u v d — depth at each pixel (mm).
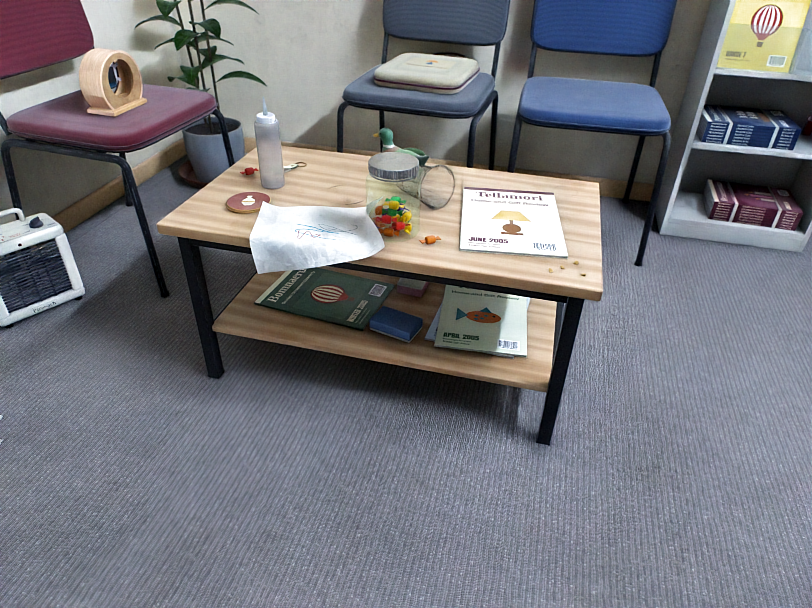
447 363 1323
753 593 1065
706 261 2029
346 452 1308
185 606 1022
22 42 1676
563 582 1073
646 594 1059
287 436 1342
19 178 1883
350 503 1200
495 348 1351
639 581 1078
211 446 1313
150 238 1679
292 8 2350
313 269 1622
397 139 2547
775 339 1680
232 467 1267
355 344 1370
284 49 2450
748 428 1396
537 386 1272
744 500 1229
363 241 1184
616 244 2113
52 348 1573
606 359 1590
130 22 2251
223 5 2411
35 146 1621
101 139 1547
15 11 1651
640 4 1981
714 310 1790
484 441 1343
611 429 1383
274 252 1183
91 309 1719
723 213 2117
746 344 1658
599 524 1174
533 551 1122
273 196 1348
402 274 1186
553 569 1094
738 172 2248
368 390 1470
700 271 1974
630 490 1243
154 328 1653
